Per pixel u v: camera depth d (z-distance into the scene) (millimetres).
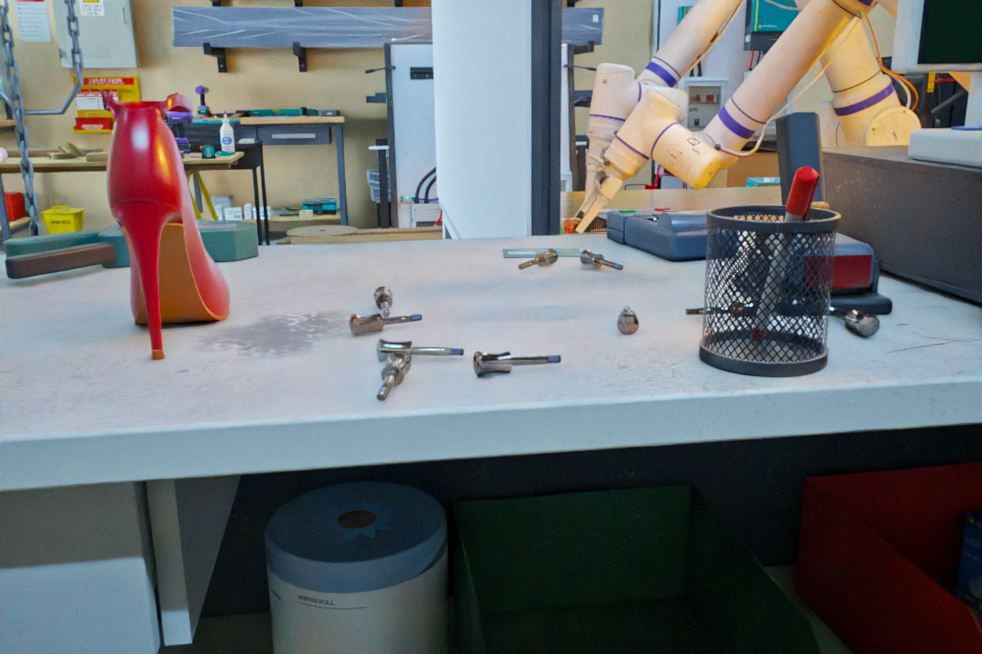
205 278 684
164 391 554
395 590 882
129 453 496
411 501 990
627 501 1110
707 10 2494
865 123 2462
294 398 538
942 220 765
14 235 6975
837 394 551
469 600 919
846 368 582
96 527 526
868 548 1004
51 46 6682
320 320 717
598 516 1109
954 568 1209
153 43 6776
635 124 2134
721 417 543
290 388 557
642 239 987
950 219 755
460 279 866
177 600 565
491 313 735
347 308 757
